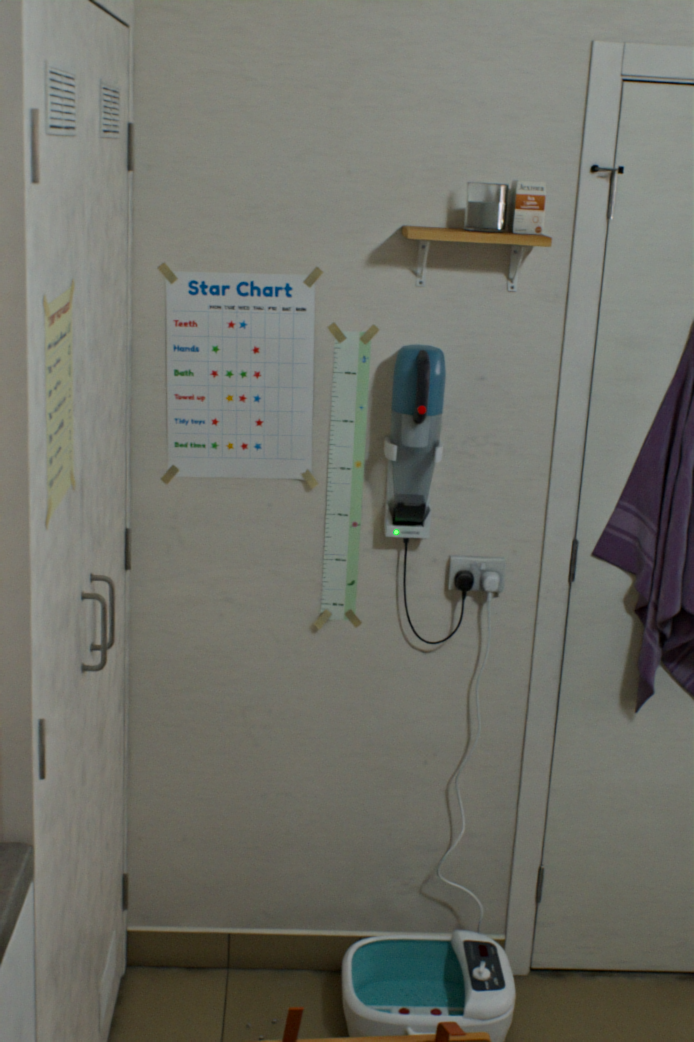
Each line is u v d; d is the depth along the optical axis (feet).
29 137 5.130
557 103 8.326
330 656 9.288
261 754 9.473
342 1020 9.398
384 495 8.982
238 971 9.887
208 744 9.433
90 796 7.680
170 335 8.609
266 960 9.905
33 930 5.972
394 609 9.213
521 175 8.438
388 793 9.603
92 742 7.669
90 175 6.735
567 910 9.953
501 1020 8.906
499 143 8.377
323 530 9.032
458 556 9.088
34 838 5.883
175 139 8.284
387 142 8.345
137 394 8.717
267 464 8.883
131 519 8.950
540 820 9.674
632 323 8.745
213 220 8.431
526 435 8.910
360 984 9.626
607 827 9.773
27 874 5.734
